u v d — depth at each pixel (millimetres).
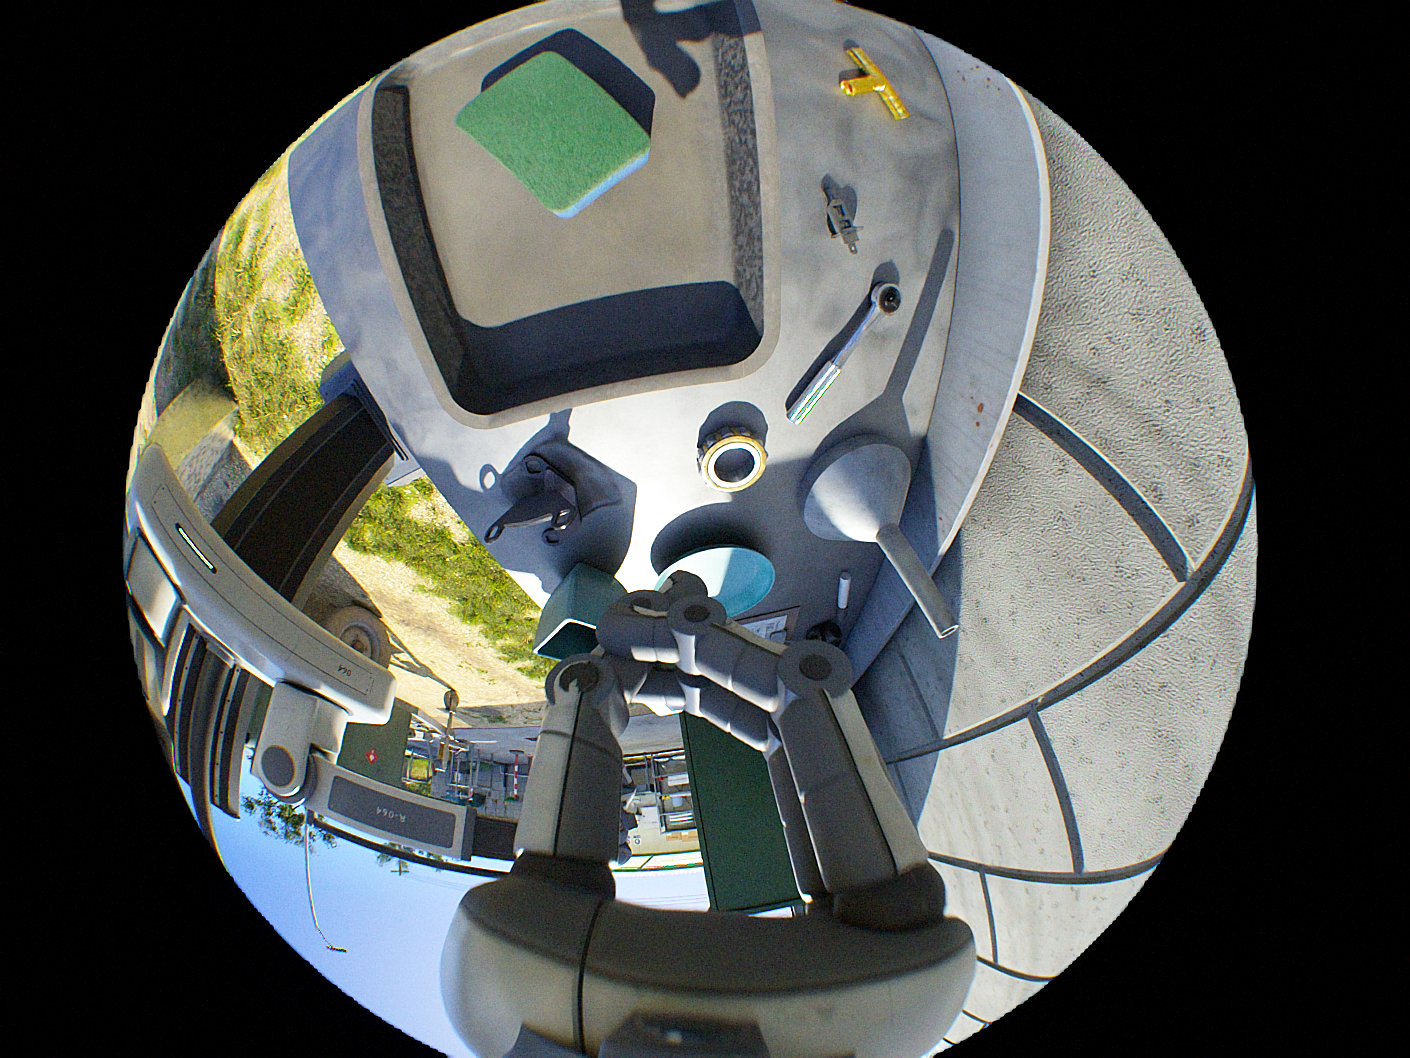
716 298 183
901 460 279
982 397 198
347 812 214
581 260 151
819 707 58
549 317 174
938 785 378
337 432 510
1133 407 82
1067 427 148
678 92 76
